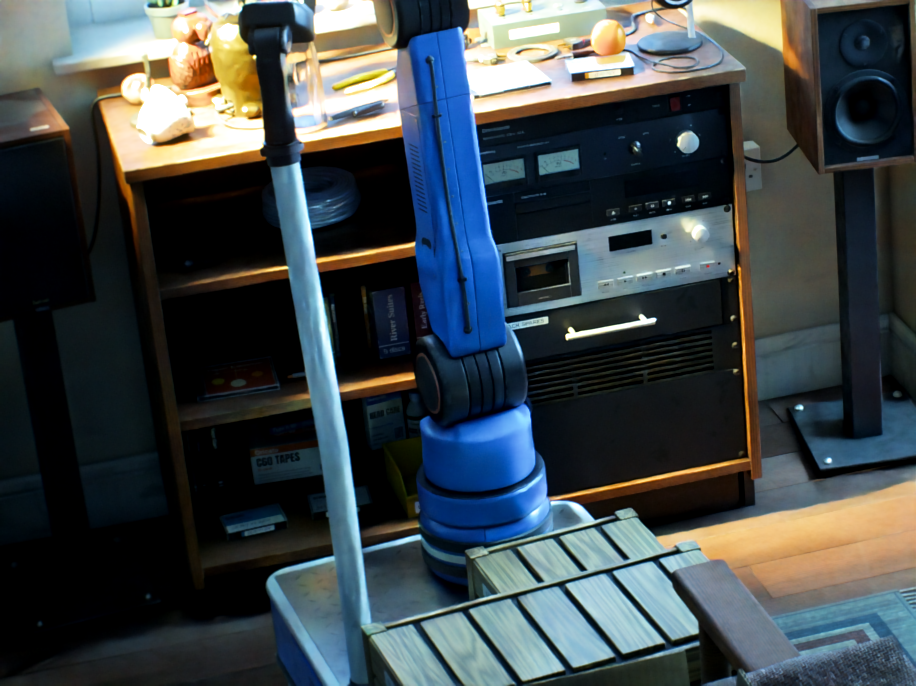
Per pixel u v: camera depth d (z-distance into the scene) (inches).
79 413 187.89
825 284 201.95
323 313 138.88
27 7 176.31
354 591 143.28
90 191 182.27
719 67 172.77
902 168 196.91
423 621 139.42
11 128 165.88
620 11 186.20
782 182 197.76
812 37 177.88
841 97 180.36
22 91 173.02
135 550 187.21
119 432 189.33
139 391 188.66
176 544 186.88
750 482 186.41
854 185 186.26
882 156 182.54
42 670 172.05
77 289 168.62
